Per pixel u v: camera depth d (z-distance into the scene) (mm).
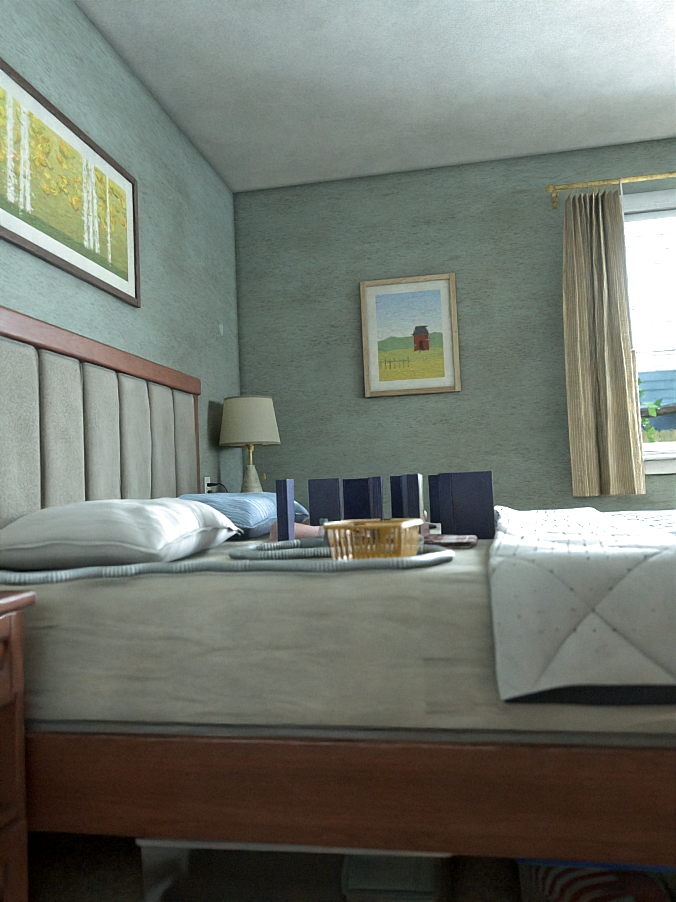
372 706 1137
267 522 2145
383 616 1142
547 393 3416
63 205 2109
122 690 1220
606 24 2491
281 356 3680
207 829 1147
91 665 1234
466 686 1111
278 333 3689
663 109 3096
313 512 2330
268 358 3693
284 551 1436
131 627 1224
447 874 1363
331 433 3609
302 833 1118
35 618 1260
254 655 1179
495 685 1103
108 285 2339
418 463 3517
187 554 1558
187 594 1218
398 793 1092
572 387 3245
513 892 1294
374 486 2219
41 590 1279
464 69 2727
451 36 2521
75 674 1239
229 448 3508
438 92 2882
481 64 2699
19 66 1947
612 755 1037
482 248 3509
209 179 3426
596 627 1056
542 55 2658
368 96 2889
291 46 2538
